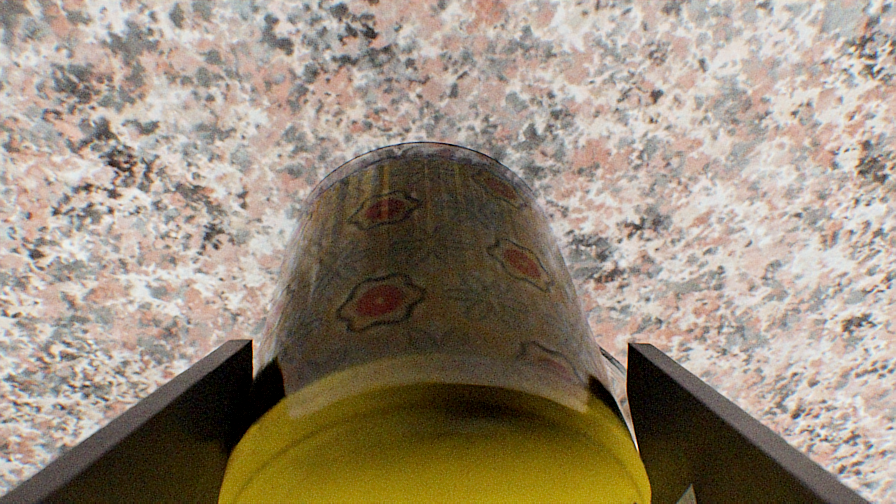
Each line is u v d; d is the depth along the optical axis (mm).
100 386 219
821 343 228
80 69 165
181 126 174
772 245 206
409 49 167
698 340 224
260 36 163
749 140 186
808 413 246
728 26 169
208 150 178
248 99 172
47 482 66
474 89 174
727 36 170
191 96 170
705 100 179
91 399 222
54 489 64
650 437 116
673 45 171
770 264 209
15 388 217
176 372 218
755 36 171
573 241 200
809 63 175
